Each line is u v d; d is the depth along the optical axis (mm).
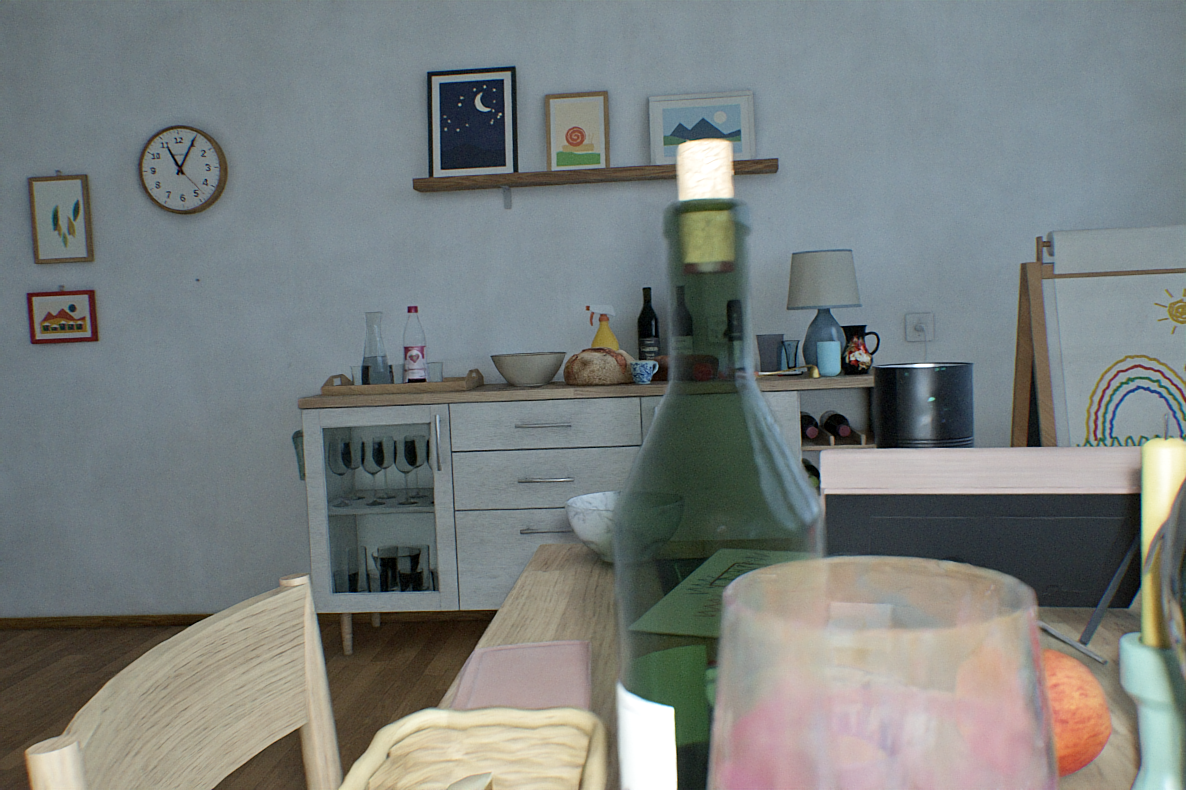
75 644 3693
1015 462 792
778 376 3394
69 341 3830
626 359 3367
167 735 749
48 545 3908
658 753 359
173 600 3882
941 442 1100
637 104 3621
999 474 789
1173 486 493
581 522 1161
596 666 830
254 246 3767
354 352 3763
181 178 3735
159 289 3807
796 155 3588
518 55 3644
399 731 574
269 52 3716
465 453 3294
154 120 3767
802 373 3346
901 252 3580
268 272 3769
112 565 3893
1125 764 614
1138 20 3467
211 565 3861
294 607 932
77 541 3898
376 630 3703
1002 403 3586
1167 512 495
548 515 3285
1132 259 3058
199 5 3725
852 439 3360
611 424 3250
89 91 3780
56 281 3838
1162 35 3464
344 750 2649
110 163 3791
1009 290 3559
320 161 3727
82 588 3909
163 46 3746
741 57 3581
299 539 3826
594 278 3673
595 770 505
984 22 3508
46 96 3794
